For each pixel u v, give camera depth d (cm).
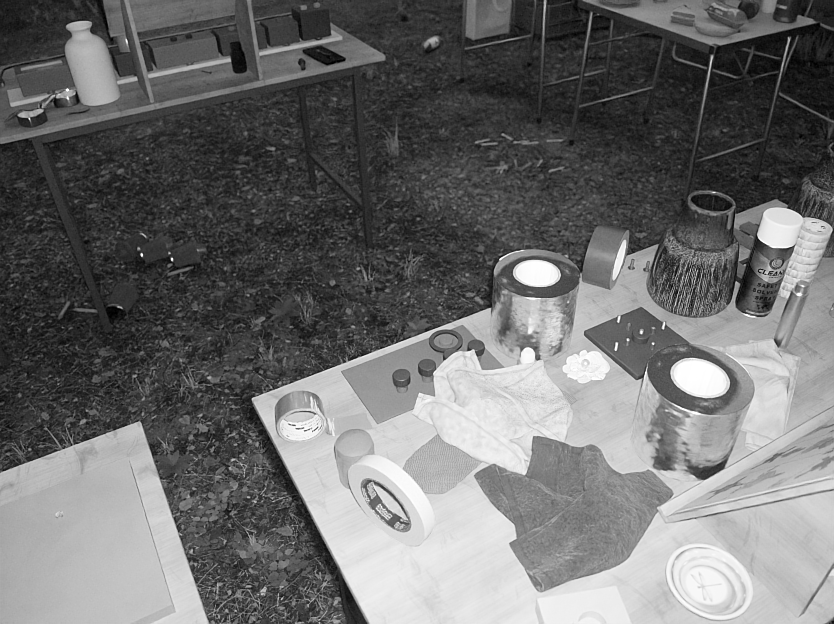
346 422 103.8
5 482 96.5
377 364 113.0
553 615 76.7
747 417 101.3
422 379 109.5
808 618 78.0
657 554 85.2
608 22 499.1
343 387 109.7
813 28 272.2
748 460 93.0
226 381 221.2
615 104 387.2
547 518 87.1
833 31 350.4
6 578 82.8
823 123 343.8
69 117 199.4
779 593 79.4
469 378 105.7
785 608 79.1
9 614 79.2
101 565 84.0
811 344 114.4
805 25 268.8
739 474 90.9
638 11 286.9
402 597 81.8
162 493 94.5
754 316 119.9
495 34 488.9
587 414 103.7
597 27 495.7
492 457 95.3
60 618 78.7
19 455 193.7
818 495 70.0
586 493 86.8
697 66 429.3
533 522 86.5
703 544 83.4
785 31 264.8
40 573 83.3
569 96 398.0
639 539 85.0
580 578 83.0
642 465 96.0
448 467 96.1
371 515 88.7
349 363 114.0
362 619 139.9
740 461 92.6
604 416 103.3
